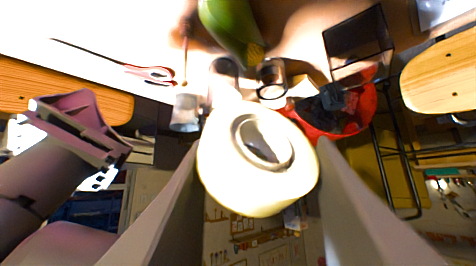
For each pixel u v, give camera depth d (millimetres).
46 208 146
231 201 66
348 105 1140
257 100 499
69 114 191
